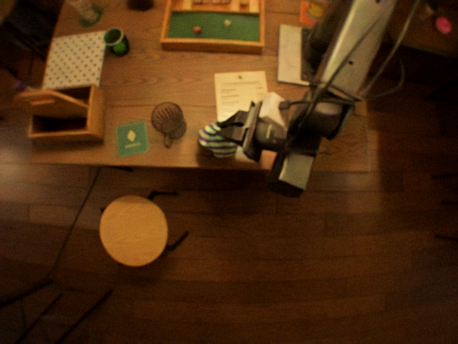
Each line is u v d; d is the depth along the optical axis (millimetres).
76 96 619
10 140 1385
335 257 1348
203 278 1324
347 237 1361
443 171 1414
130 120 644
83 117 620
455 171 1417
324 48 549
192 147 639
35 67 1442
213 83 659
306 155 354
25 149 1381
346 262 1345
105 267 1318
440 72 1243
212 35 665
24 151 1379
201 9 662
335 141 648
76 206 1351
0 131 1391
